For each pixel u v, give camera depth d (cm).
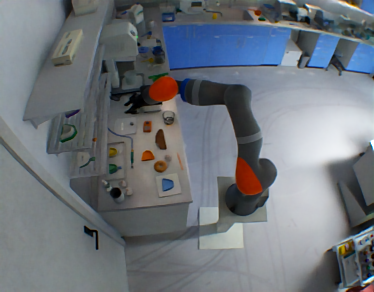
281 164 263.1
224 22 273.2
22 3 59.8
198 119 297.6
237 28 285.2
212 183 251.5
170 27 274.7
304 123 297.1
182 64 331.7
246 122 105.7
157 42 236.4
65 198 99.4
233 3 304.8
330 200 235.7
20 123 68.0
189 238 219.8
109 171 156.8
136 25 266.1
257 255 208.2
